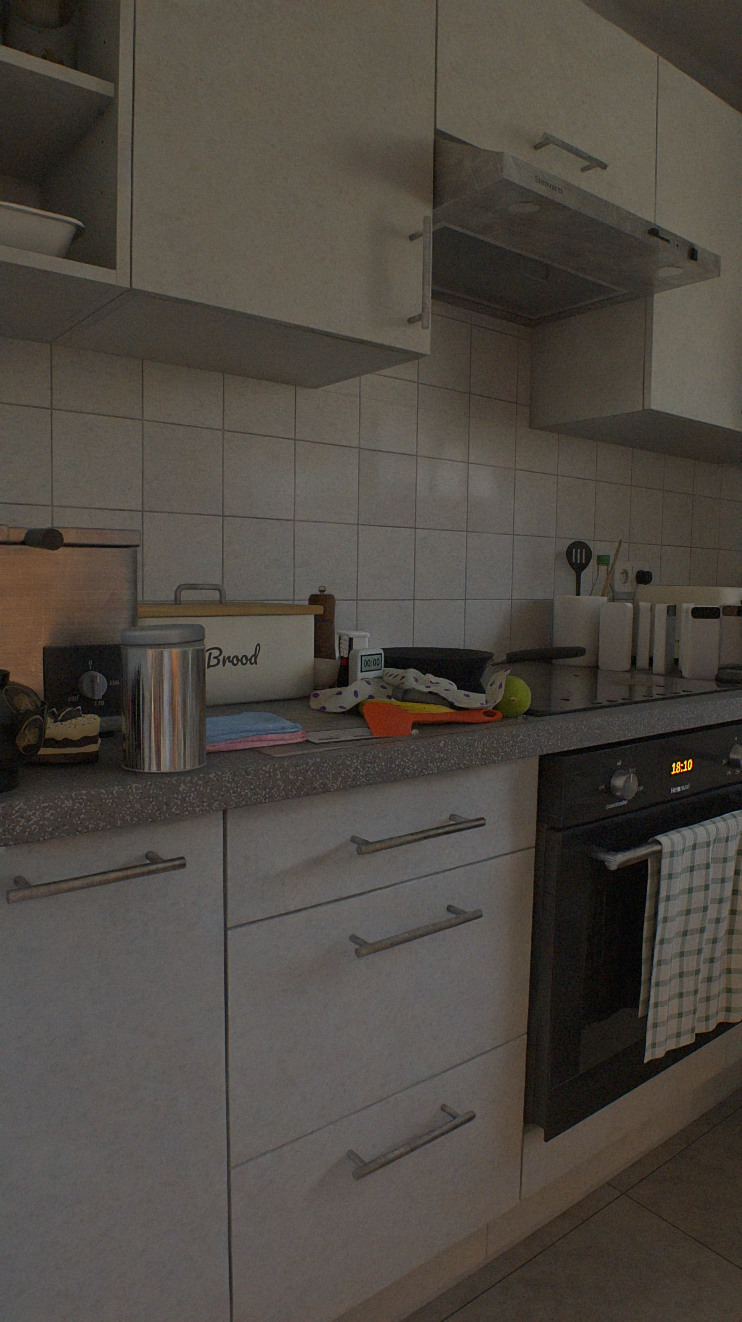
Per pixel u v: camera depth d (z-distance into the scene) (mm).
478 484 1886
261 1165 966
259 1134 961
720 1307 1244
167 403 1422
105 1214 848
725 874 1355
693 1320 1222
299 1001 981
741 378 1931
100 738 1007
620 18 2076
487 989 1183
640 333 1728
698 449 2222
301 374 1486
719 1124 1701
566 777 1184
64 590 941
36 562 921
